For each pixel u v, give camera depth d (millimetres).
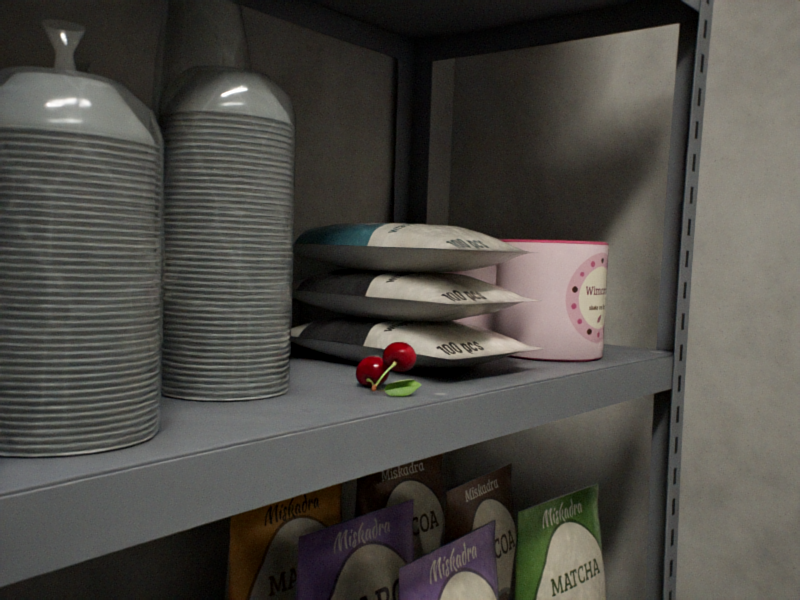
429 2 1078
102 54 894
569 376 800
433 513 1152
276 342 623
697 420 1158
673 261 1040
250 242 597
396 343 660
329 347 807
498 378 756
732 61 1115
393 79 1266
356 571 859
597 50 1230
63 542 399
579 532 995
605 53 1222
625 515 1228
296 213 1126
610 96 1219
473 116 1366
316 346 820
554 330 888
